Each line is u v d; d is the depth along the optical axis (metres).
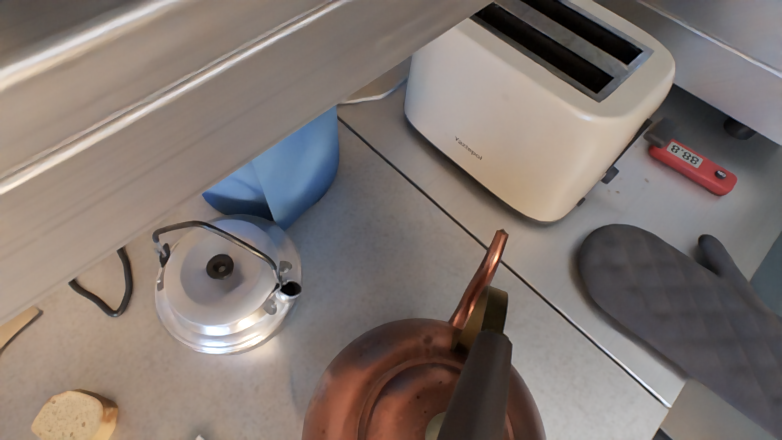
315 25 0.065
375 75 0.087
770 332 0.461
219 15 0.052
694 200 0.572
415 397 0.293
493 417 0.209
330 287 0.491
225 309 0.403
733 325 0.464
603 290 0.481
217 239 0.439
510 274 0.508
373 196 0.553
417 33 0.087
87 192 0.056
